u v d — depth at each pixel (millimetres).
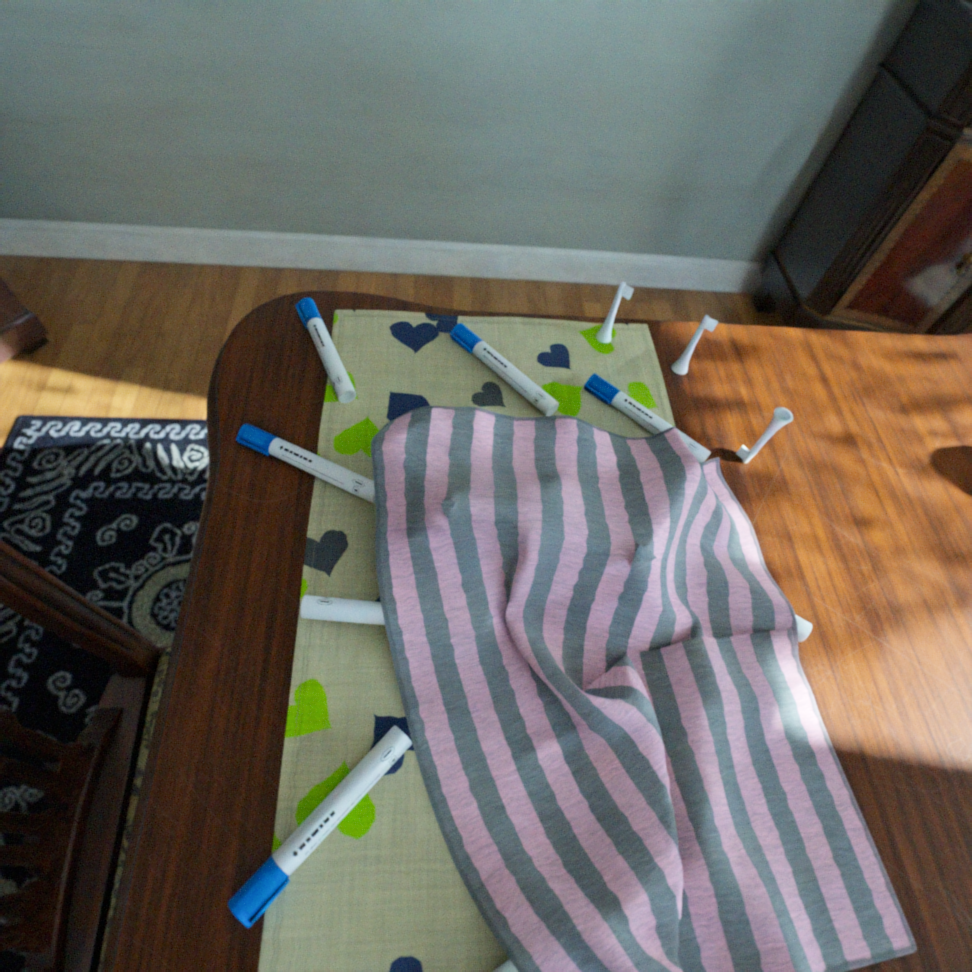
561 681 434
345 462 551
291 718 430
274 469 541
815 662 497
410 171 1598
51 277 1693
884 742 467
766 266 1861
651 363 662
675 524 480
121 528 1307
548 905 368
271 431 562
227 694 435
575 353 658
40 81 1362
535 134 1531
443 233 1763
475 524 458
